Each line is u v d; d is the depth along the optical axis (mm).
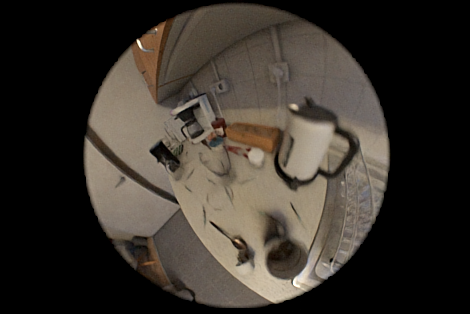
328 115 104
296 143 171
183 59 212
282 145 237
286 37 110
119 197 420
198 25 68
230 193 287
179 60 204
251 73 296
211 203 275
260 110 426
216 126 499
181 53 164
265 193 255
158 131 830
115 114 348
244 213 227
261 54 206
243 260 124
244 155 377
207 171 392
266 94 339
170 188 1156
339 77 103
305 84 204
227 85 401
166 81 317
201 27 79
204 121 649
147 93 555
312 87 194
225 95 486
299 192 219
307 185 223
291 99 284
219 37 147
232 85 402
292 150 191
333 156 243
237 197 271
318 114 113
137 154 677
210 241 181
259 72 274
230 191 293
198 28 79
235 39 178
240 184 303
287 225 168
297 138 163
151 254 531
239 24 94
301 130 145
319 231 119
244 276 96
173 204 1062
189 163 477
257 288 65
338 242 73
